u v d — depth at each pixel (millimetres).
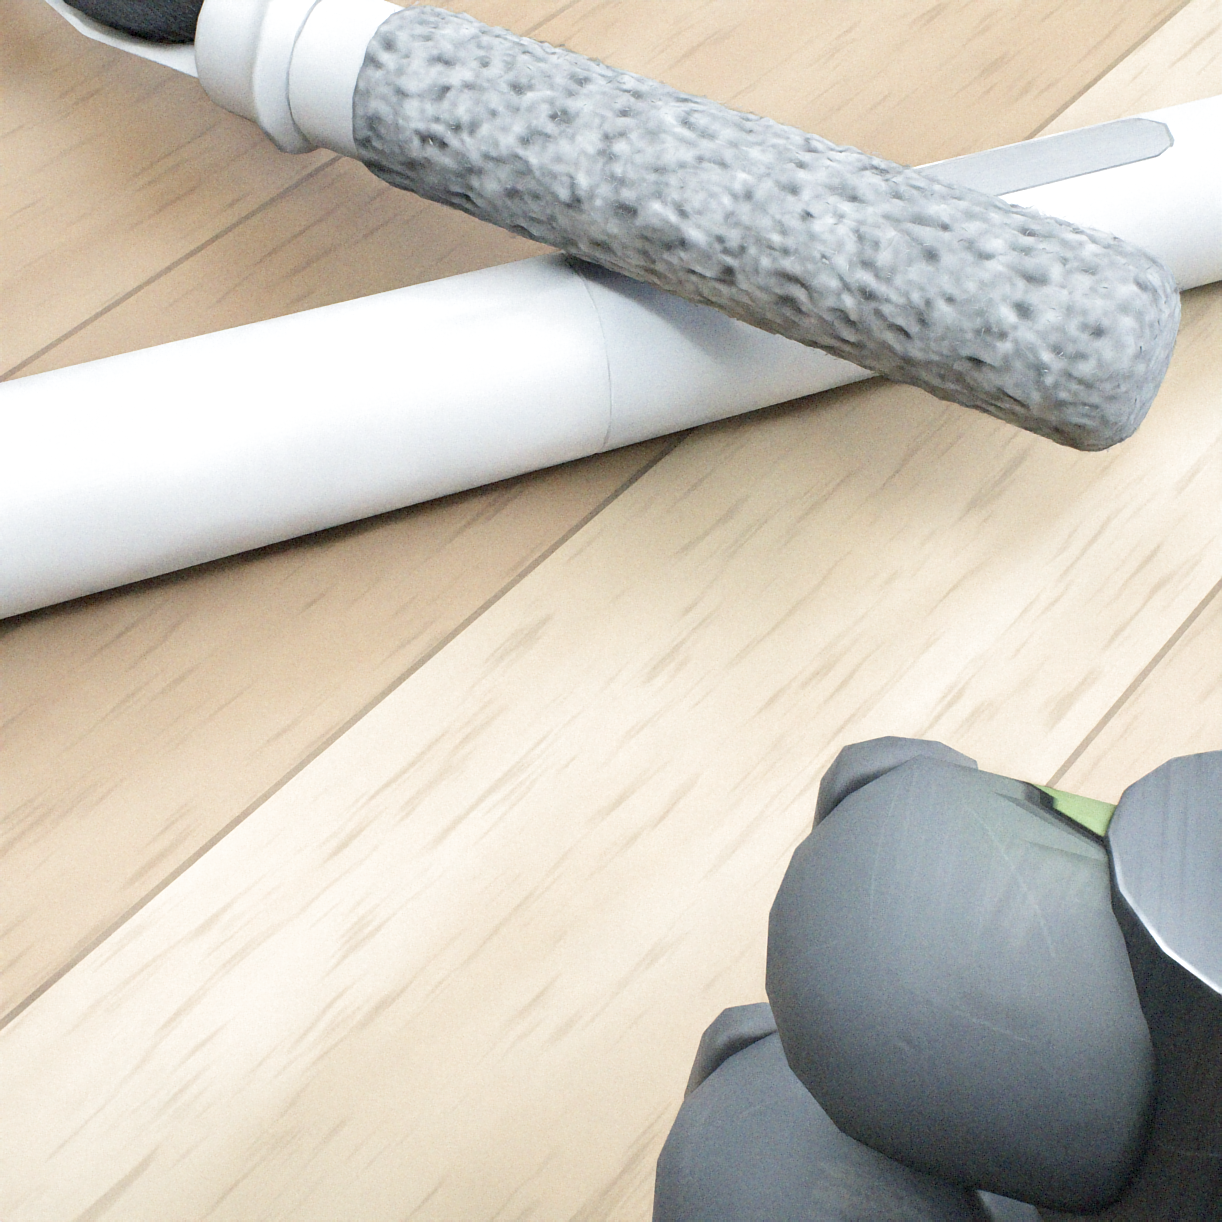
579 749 150
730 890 146
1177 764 76
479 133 149
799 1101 87
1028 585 166
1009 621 163
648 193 143
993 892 71
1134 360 130
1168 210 173
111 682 147
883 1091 72
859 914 72
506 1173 132
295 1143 131
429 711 150
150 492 141
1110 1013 69
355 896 141
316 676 150
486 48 151
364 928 140
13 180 172
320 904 140
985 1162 73
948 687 159
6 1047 131
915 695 158
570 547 160
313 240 173
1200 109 179
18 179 172
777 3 200
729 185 140
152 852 140
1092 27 206
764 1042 93
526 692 152
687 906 145
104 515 140
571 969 140
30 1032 132
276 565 155
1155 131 175
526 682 153
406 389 147
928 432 173
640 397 156
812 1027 74
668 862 146
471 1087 135
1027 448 174
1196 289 188
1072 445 136
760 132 142
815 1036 74
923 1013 71
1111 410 131
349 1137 131
